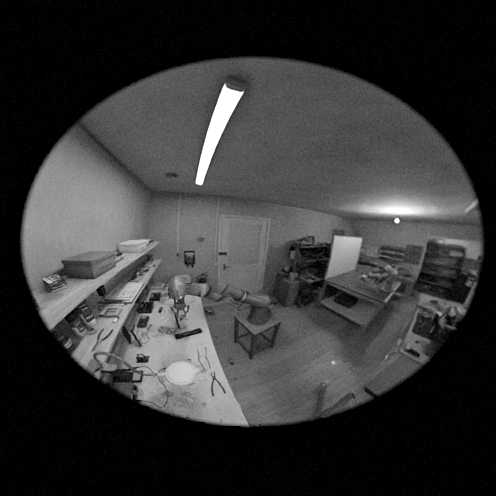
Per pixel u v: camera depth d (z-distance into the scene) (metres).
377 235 3.220
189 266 2.060
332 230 3.455
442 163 0.318
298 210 2.792
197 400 0.306
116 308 0.496
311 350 1.280
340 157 0.631
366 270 3.409
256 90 0.242
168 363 0.517
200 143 0.596
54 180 0.231
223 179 1.262
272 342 1.351
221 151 0.701
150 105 0.256
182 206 1.853
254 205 2.344
